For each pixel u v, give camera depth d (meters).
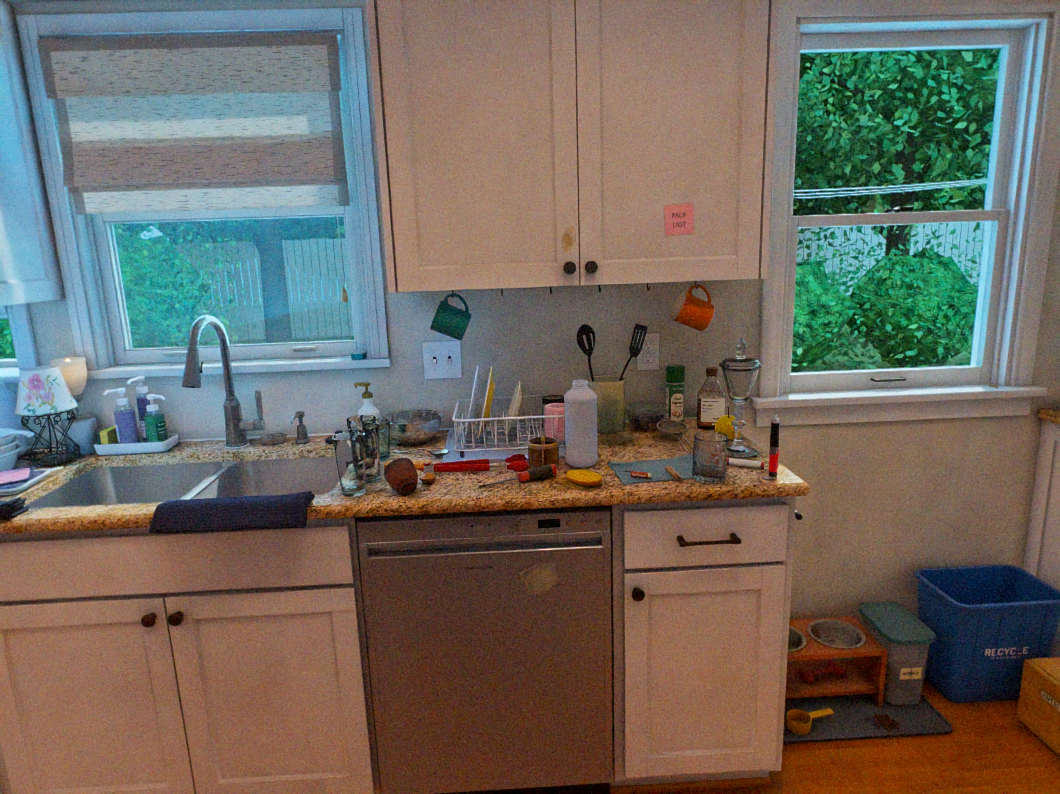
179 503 1.574
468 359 2.167
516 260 1.796
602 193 1.767
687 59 1.709
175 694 1.678
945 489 2.334
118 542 1.588
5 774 1.727
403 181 1.735
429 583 1.642
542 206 1.770
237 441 2.084
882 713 2.173
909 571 2.395
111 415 2.156
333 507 1.580
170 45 1.891
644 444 1.972
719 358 2.201
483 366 2.174
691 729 1.771
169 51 1.895
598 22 1.676
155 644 1.647
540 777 1.772
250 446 2.093
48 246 2.003
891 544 2.369
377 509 1.580
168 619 1.604
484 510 1.595
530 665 1.701
